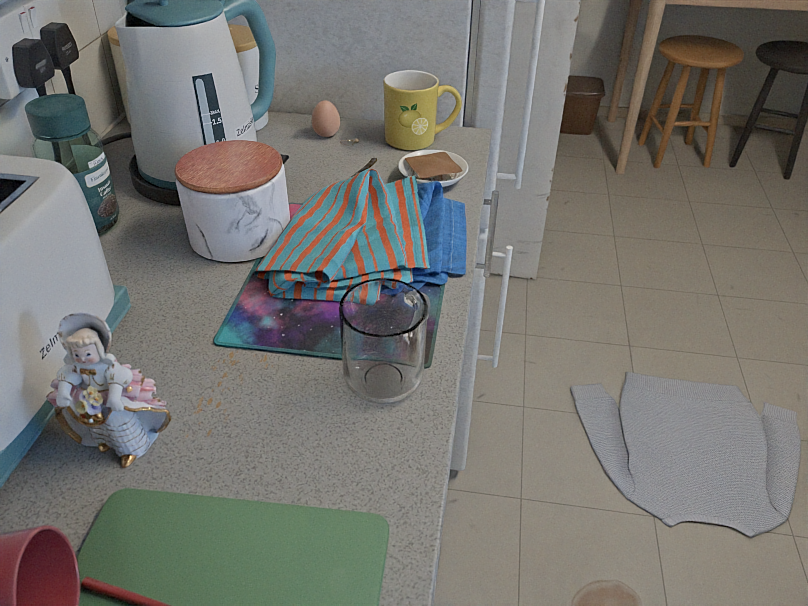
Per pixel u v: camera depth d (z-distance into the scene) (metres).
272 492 0.628
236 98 0.968
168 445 0.667
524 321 2.263
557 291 2.386
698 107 3.114
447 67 1.173
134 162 1.047
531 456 1.845
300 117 1.224
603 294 2.378
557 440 1.888
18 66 0.889
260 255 0.894
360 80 1.206
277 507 0.602
